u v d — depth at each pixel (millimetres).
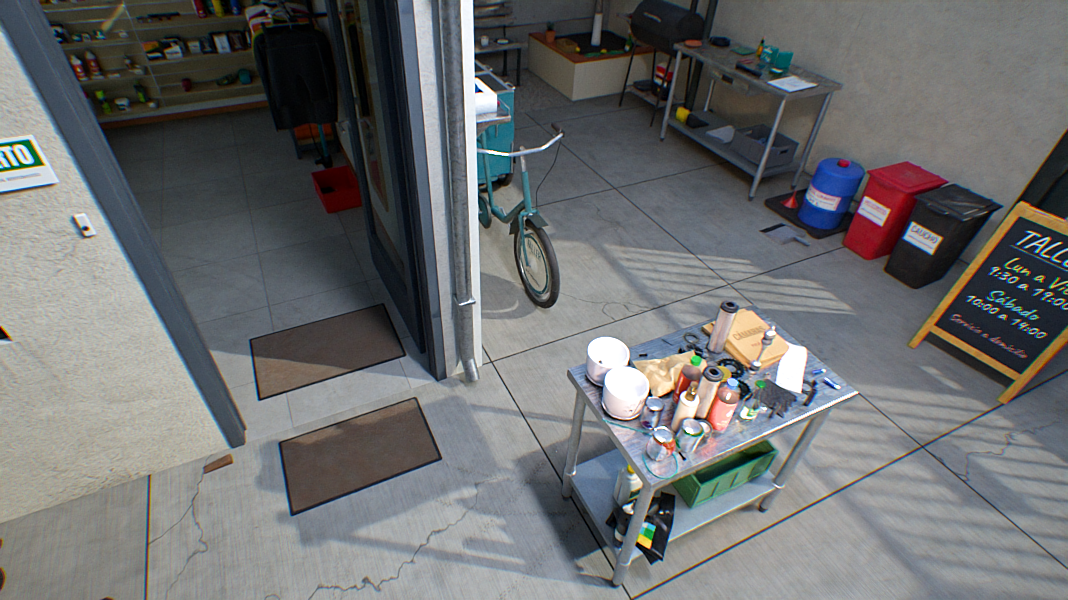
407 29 1837
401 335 3255
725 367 1824
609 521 2170
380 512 2422
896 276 3727
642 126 5563
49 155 1639
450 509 2438
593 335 3281
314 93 3718
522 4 6312
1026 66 3313
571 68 5880
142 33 4976
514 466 2606
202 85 5328
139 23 4776
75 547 2286
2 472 2216
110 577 2198
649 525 2164
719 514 2206
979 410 2902
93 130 1700
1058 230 2636
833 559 2298
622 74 6111
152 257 1954
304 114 3912
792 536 2370
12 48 1461
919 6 3740
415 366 3072
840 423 2824
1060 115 3231
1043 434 2793
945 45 3663
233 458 2614
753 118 5242
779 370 1960
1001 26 3370
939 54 3708
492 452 2661
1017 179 3500
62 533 2329
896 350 3226
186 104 5475
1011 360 2875
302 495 2471
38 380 2046
